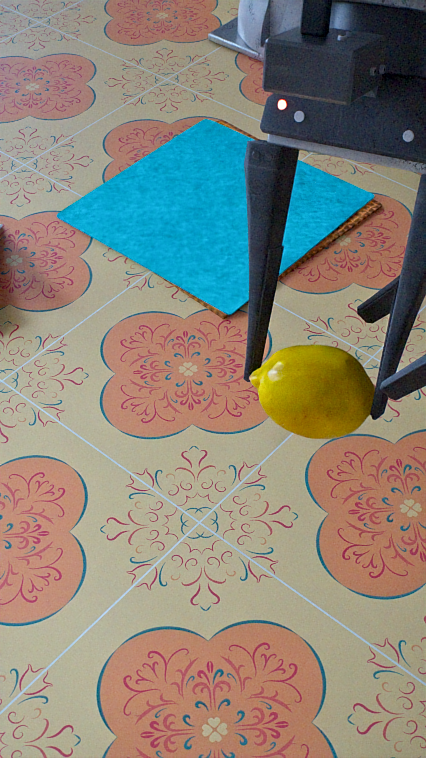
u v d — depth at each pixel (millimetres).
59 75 1222
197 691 666
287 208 550
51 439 821
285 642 689
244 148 1096
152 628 699
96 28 1302
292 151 534
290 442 813
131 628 700
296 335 898
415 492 775
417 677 669
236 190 1043
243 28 1235
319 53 417
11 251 990
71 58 1250
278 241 552
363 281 947
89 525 761
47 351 891
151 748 640
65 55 1255
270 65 430
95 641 693
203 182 1054
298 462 798
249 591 718
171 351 888
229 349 888
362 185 1052
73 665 681
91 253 985
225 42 1254
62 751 640
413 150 487
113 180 1061
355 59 413
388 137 491
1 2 1358
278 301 930
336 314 916
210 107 1164
